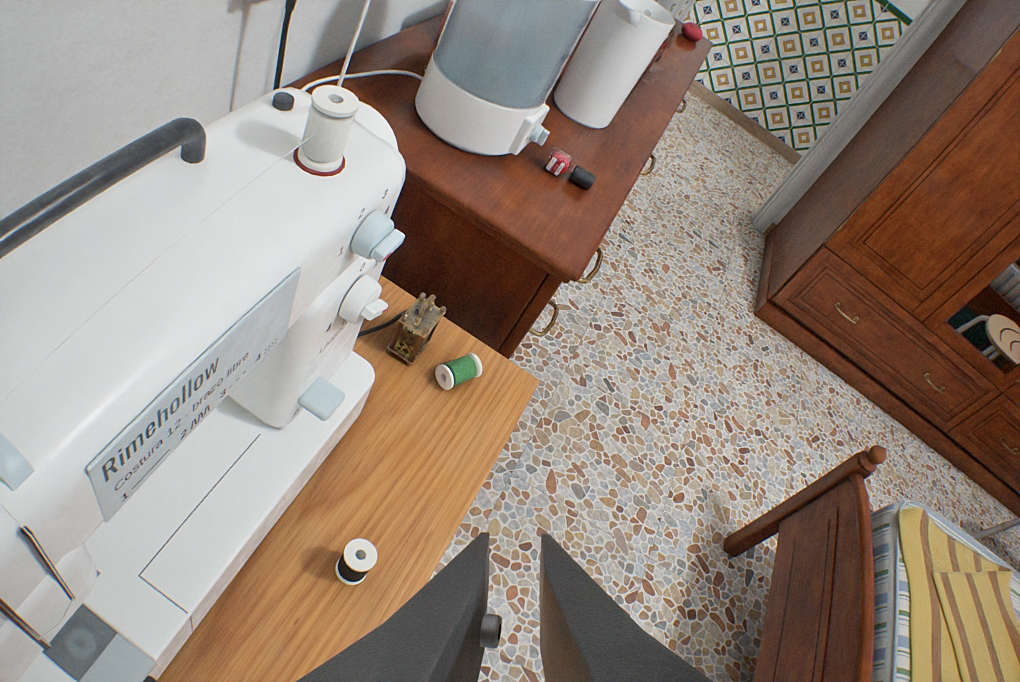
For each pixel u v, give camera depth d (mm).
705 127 3412
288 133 368
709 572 1588
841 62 3224
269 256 310
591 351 1918
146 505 407
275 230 319
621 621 85
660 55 1307
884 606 1040
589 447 1689
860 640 975
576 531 1511
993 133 1668
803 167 2634
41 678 307
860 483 1278
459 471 619
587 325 1982
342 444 584
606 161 927
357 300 415
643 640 80
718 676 1401
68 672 320
